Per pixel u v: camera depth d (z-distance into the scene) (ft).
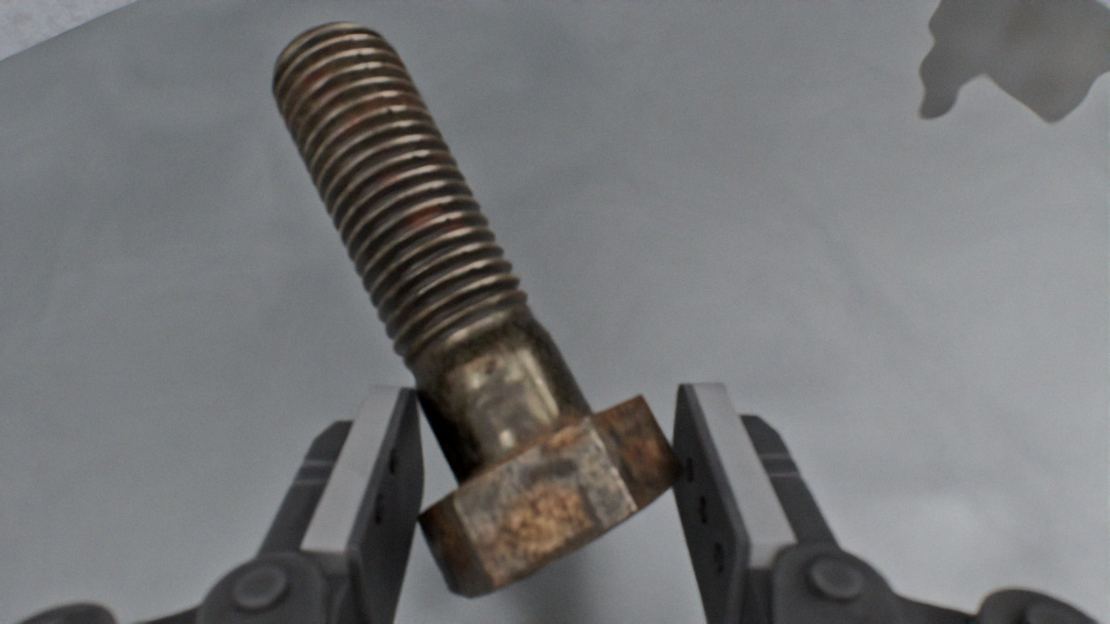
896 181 0.674
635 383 0.586
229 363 0.614
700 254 0.645
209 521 0.547
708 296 0.623
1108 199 0.652
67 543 0.544
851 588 0.225
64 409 0.600
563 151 0.713
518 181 0.697
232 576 0.238
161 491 0.561
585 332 0.611
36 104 0.783
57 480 0.570
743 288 0.625
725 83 0.748
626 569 0.515
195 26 0.835
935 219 0.651
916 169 0.680
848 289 0.619
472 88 0.763
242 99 0.771
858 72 0.746
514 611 0.505
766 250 0.643
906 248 0.637
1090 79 0.722
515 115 0.740
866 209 0.660
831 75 0.746
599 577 0.513
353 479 0.289
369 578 0.268
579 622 0.499
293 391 0.598
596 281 0.636
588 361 0.598
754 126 0.717
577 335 0.610
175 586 0.525
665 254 0.647
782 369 0.586
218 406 0.594
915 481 0.536
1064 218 0.645
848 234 0.648
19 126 0.767
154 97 0.779
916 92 0.728
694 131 0.718
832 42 0.770
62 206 0.709
